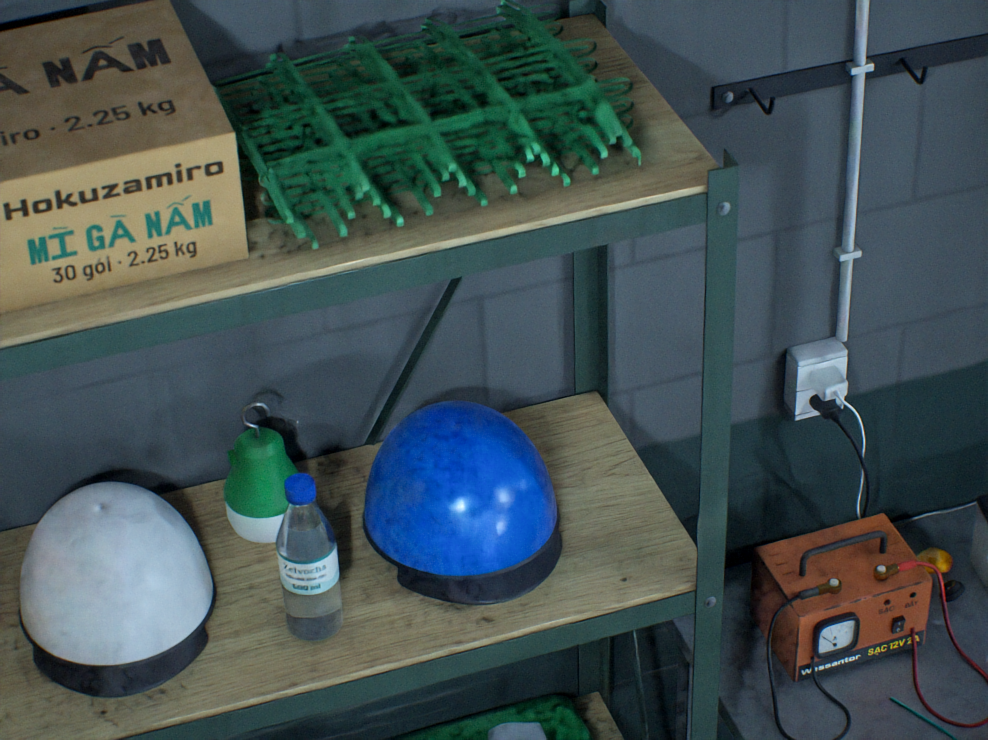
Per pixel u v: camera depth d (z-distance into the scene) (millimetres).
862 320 3086
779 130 2855
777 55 2788
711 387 2490
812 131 2873
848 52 2821
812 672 3039
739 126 2831
